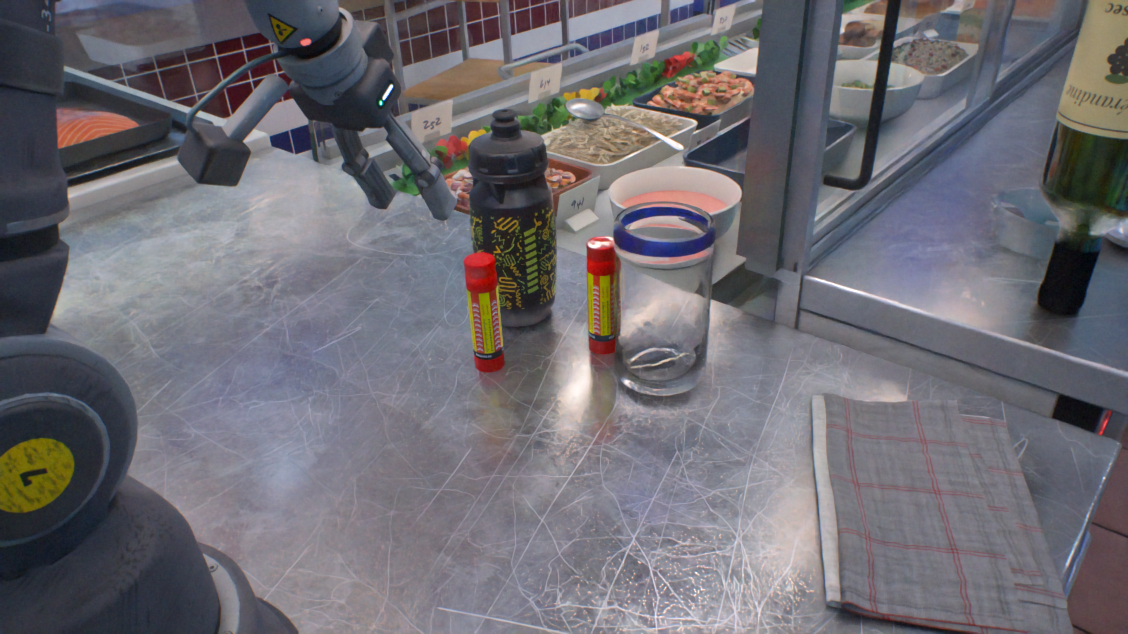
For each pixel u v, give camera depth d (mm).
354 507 555
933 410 600
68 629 231
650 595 482
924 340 663
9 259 207
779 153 679
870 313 686
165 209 1020
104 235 960
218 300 813
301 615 480
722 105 1386
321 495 567
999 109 1073
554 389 661
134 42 2432
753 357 688
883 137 1216
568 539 522
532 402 648
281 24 403
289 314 783
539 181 688
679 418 622
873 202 813
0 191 199
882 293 681
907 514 517
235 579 313
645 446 596
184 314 792
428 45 3280
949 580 472
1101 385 587
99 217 1007
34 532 219
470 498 558
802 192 680
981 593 466
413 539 528
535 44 3743
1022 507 523
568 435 611
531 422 626
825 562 489
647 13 4309
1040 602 461
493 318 660
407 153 484
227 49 2664
